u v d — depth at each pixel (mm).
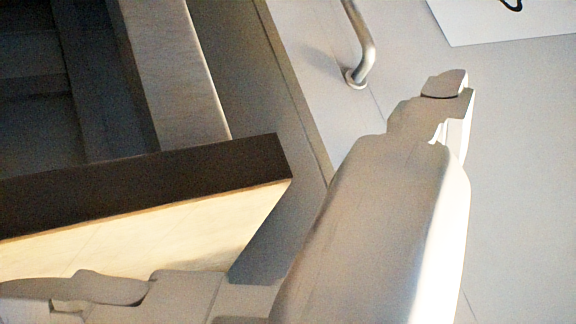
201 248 290
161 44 286
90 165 212
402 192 130
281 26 401
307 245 127
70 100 997
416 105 185
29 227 194
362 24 377
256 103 464
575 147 446
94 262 245
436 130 164
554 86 474
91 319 133
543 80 473
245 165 234
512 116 439
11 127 938
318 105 379
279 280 150
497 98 443
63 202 202
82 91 919
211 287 143
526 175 414
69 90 927
